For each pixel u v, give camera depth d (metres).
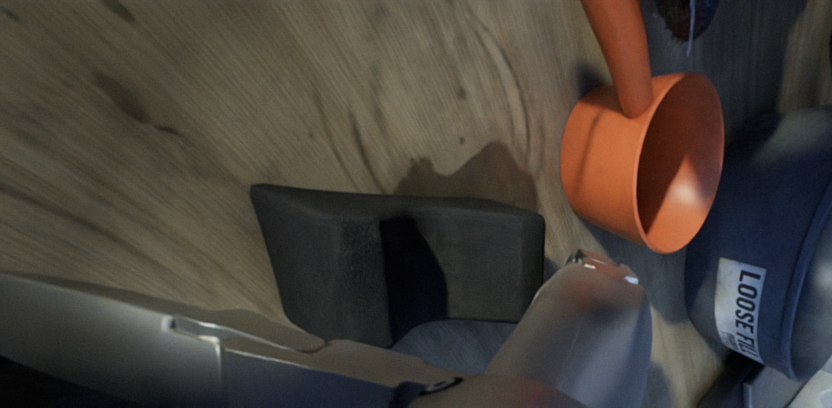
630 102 0.228
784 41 0.406
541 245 0.225
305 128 0.188
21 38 0.157
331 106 0.191
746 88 0.390
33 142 0.160
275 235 0.178
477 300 0.224
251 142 0.180
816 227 0.335
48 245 0.165
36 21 0.158
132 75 0.165
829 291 0.530
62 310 0.119
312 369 0.110
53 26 0.159
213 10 0.171
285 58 0.181
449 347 0.268
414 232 0.197
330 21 0.186
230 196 0.180
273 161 0.184
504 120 0.243
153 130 0.168
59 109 0.161
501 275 0.220
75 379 0.126
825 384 0.698
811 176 0.344
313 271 0.169
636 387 0.121
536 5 0.237
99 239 0.169
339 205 0.169
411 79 0.207
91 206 0.166
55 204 0.164
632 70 0.213
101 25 0.162
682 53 0.321
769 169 0.365
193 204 0.176
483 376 0.094
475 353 0.283
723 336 0.443
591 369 0.113
